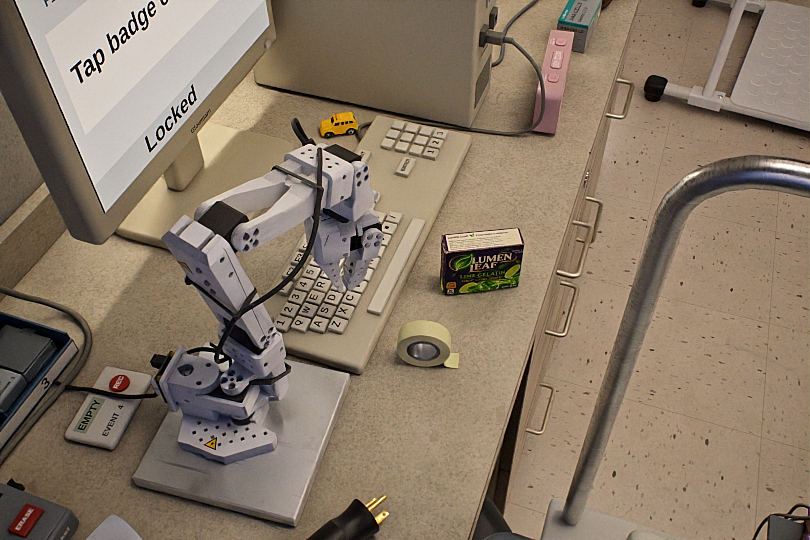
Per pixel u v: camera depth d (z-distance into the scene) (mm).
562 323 1783
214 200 609
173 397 727
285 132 1087
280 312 847
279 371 725
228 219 590
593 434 558
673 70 2425
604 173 2118
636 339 469
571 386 1671
